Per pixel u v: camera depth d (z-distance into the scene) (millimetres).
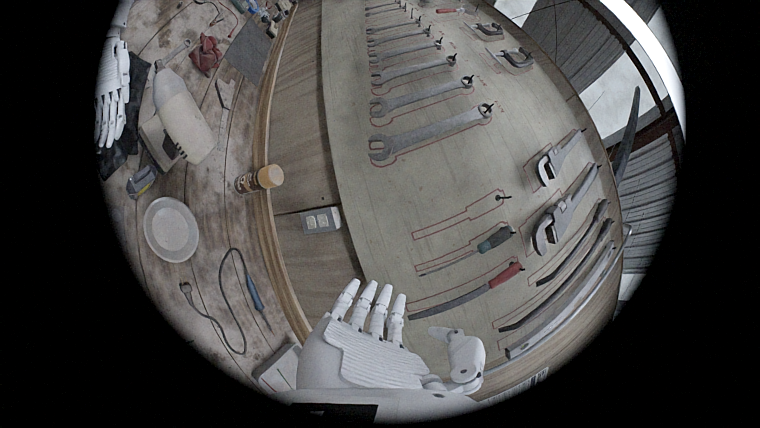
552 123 365
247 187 330
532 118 387
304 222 333
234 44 435
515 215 289
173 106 82
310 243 345
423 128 381
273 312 178
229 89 390
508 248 256
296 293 265
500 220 294
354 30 680
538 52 524
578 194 219
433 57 534
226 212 261
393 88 497
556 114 374
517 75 460
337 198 397
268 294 217
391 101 422
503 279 194
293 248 338
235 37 444
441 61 477
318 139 480
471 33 578
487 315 171
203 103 276
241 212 316
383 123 451
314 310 238
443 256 284
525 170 331
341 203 401
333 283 287
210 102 307
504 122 399
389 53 509
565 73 1592
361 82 526
